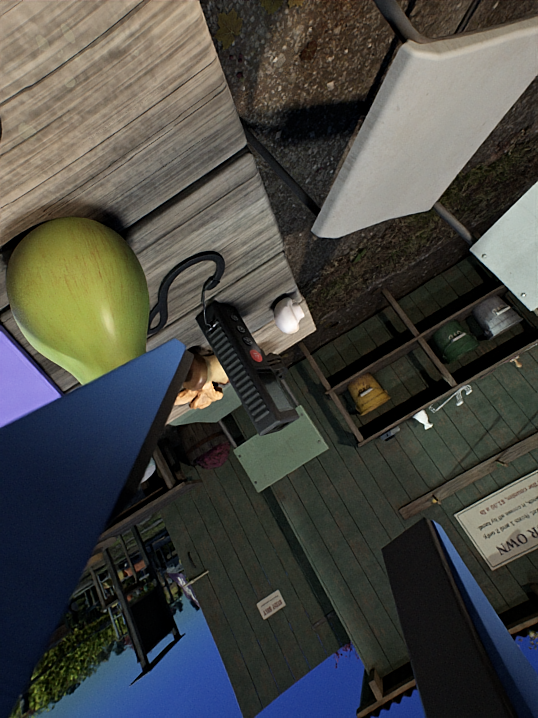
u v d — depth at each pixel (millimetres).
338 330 3497
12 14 157
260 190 287
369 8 1158
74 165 205
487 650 66
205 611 3471
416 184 1089
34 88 173
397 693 2832
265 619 3465
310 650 3409
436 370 3339
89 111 188
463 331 3095
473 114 957
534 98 1989
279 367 523
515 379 3214
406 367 3389
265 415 351
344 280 2611
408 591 79
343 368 3491
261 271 380
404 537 87
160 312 348
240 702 3298
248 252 342
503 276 1176
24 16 158
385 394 3137
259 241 337
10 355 285
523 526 3009
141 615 6104
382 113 812
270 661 3378
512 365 3237
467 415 3229
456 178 2224
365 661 3058
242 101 1168
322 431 3423
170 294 336
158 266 299
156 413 54
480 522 3062
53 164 200
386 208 1110
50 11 160
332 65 1229
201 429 3254
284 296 450
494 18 1453
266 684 3334
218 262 326
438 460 3208
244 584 3541
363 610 3118
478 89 897
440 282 3470
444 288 3454
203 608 3478
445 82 811
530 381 3190
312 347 3533
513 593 2964
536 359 3213
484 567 3020
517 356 3143
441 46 758
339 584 3181
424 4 1250
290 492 3382
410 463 3243
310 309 2723
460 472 3163
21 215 214
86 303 203
